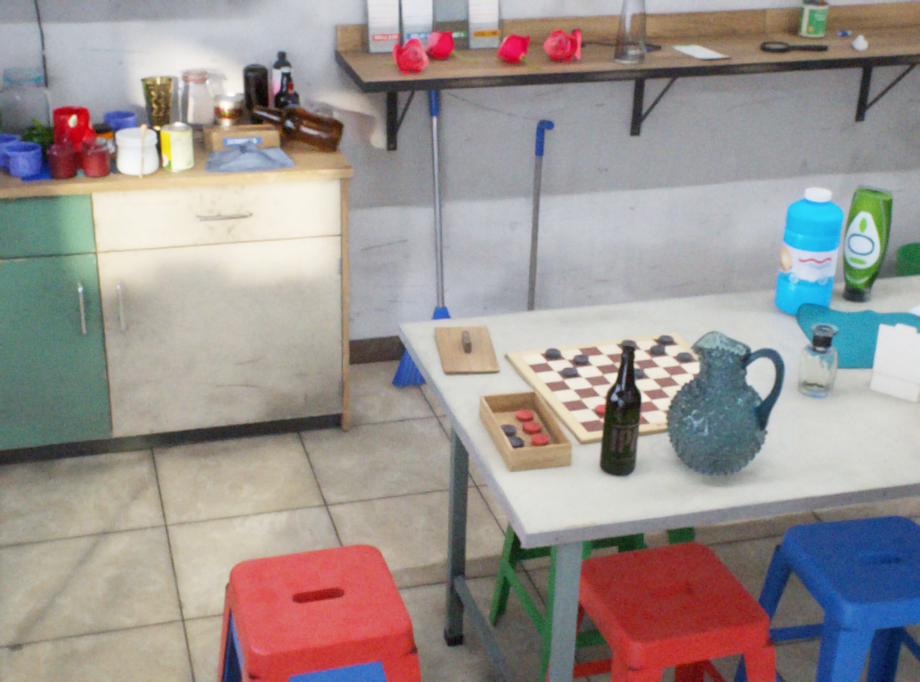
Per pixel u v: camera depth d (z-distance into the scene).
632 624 2.399
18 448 3.715
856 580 2.539
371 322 4.286
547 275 4.386
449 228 4.226
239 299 3.667
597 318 2.856
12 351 3.557
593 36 4.077
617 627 2.395
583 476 2.275
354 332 4.284
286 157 3.624
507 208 4.251
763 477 2.288
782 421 2.467
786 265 2.868
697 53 3.959
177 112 3.855
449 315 4.164
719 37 4.155
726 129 4.345
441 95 4.043
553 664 2.350
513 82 3.702
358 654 2.274
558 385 2.550
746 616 2.430
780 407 2.516
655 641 2.358
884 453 2.372
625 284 4.478
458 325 2.807
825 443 2.398
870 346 2.756
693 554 2.600
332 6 3.851
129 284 3.567
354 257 4.180
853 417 2.488
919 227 4.699
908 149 4.559
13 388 3.599
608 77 3.771
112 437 3.733
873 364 2.684
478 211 4.229
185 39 3.780
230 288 3.647
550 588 2.797
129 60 3.763
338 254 3.690
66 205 3.439
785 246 2.862
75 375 3.630
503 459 2.313
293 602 2.348
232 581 2.402
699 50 3.993
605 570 2.545
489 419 2.382
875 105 4.456
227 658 2.487
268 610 2.326
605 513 2.174
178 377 3.712
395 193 4.130
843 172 4.528
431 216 4.193
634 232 4.408
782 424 2.457
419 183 4.138
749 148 4.396
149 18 3.732
